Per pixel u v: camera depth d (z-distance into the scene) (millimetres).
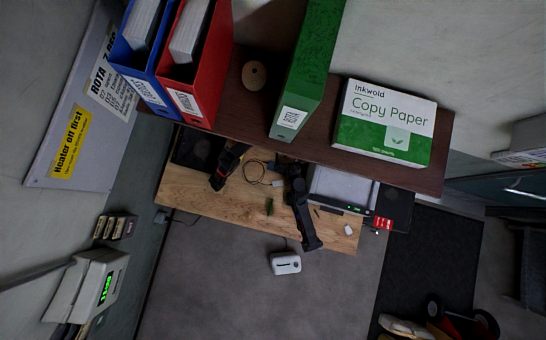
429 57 733
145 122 1261
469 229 2527
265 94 896
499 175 1434
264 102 893
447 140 948
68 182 807
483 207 2567
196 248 2258
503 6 560
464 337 2227
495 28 603
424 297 2409
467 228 2526
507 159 1155
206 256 2260
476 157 1308
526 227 2432
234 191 1611
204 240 2272
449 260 2472
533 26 596
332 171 1508
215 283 2244
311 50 541
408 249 2442
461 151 1287
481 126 1012
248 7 733
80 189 875
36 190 719
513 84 757
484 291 2483
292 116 644
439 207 2527
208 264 2254
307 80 533
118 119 992
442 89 857
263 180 1637
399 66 806
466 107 917
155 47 560
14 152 635
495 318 2464
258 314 2252
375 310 2352
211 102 756
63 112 711
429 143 882
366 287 2372
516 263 2545
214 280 2245
